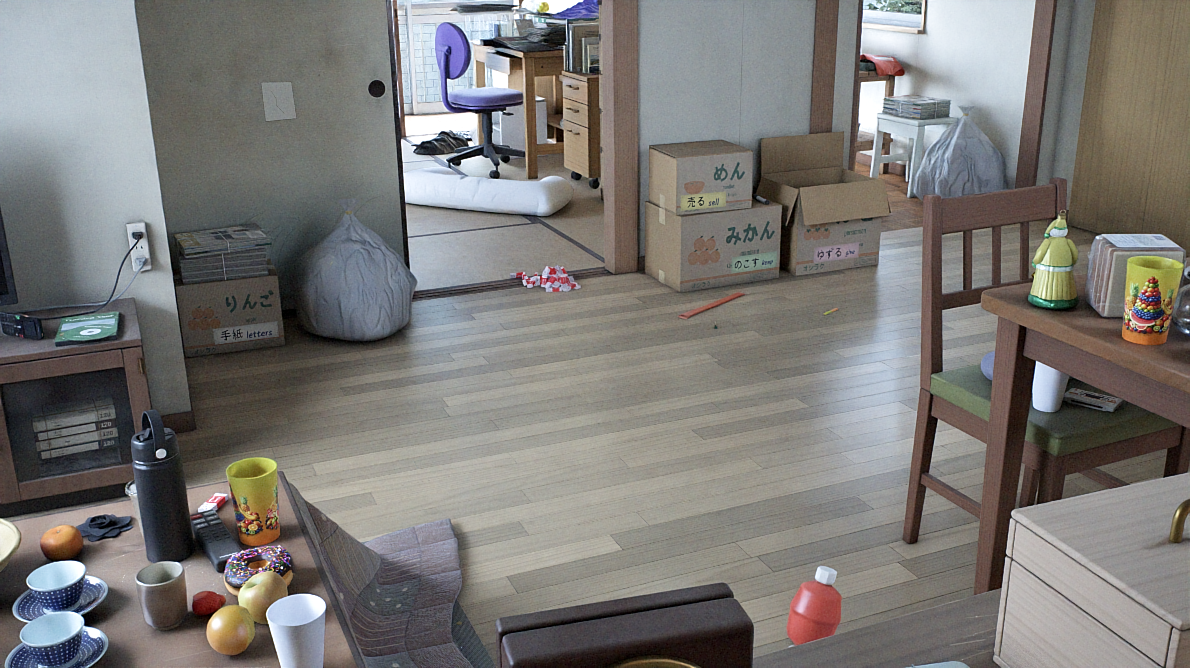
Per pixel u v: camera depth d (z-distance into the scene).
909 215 5.595
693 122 4.641
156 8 3.756
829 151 4.885
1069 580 0.902
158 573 1.686
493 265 4.851
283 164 4.067
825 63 4.785
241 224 4.073
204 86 3.886
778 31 4.667
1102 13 5.006
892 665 1.004
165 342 3.170
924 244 2.414
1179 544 0.901
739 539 2.654
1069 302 1.979
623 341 3.937
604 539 2.661
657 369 3.683
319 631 1.515
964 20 5.864
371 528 2.724
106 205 3.004
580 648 0.753
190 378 3.658
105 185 2.988
